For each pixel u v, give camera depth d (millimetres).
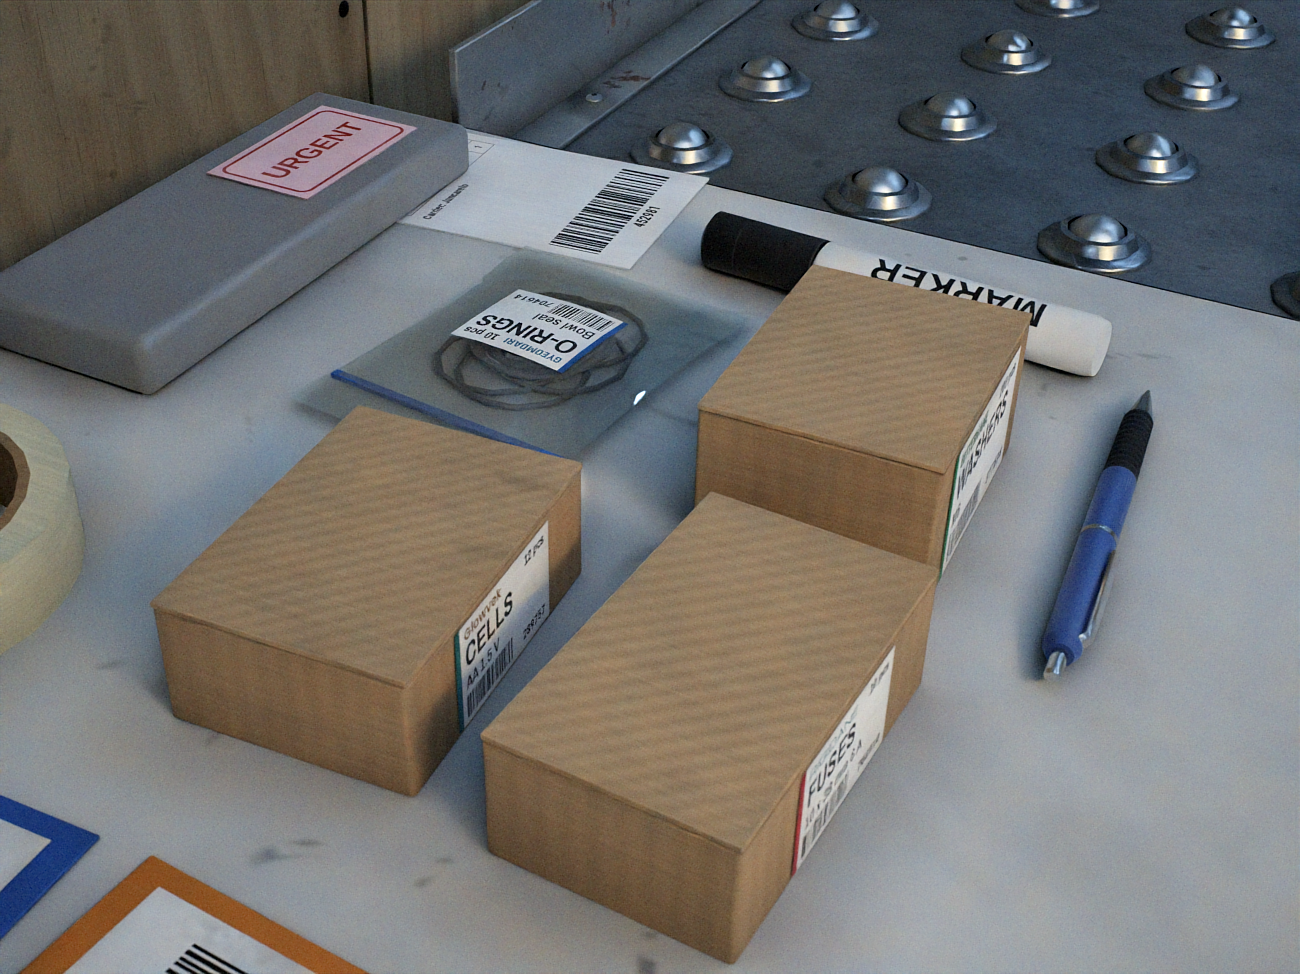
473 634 384
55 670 409
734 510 409
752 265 566
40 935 344
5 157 673
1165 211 693
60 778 380
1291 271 651
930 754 390
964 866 363
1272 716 403
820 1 893
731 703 352
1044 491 478
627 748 341
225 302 528
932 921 350
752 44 840
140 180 747
